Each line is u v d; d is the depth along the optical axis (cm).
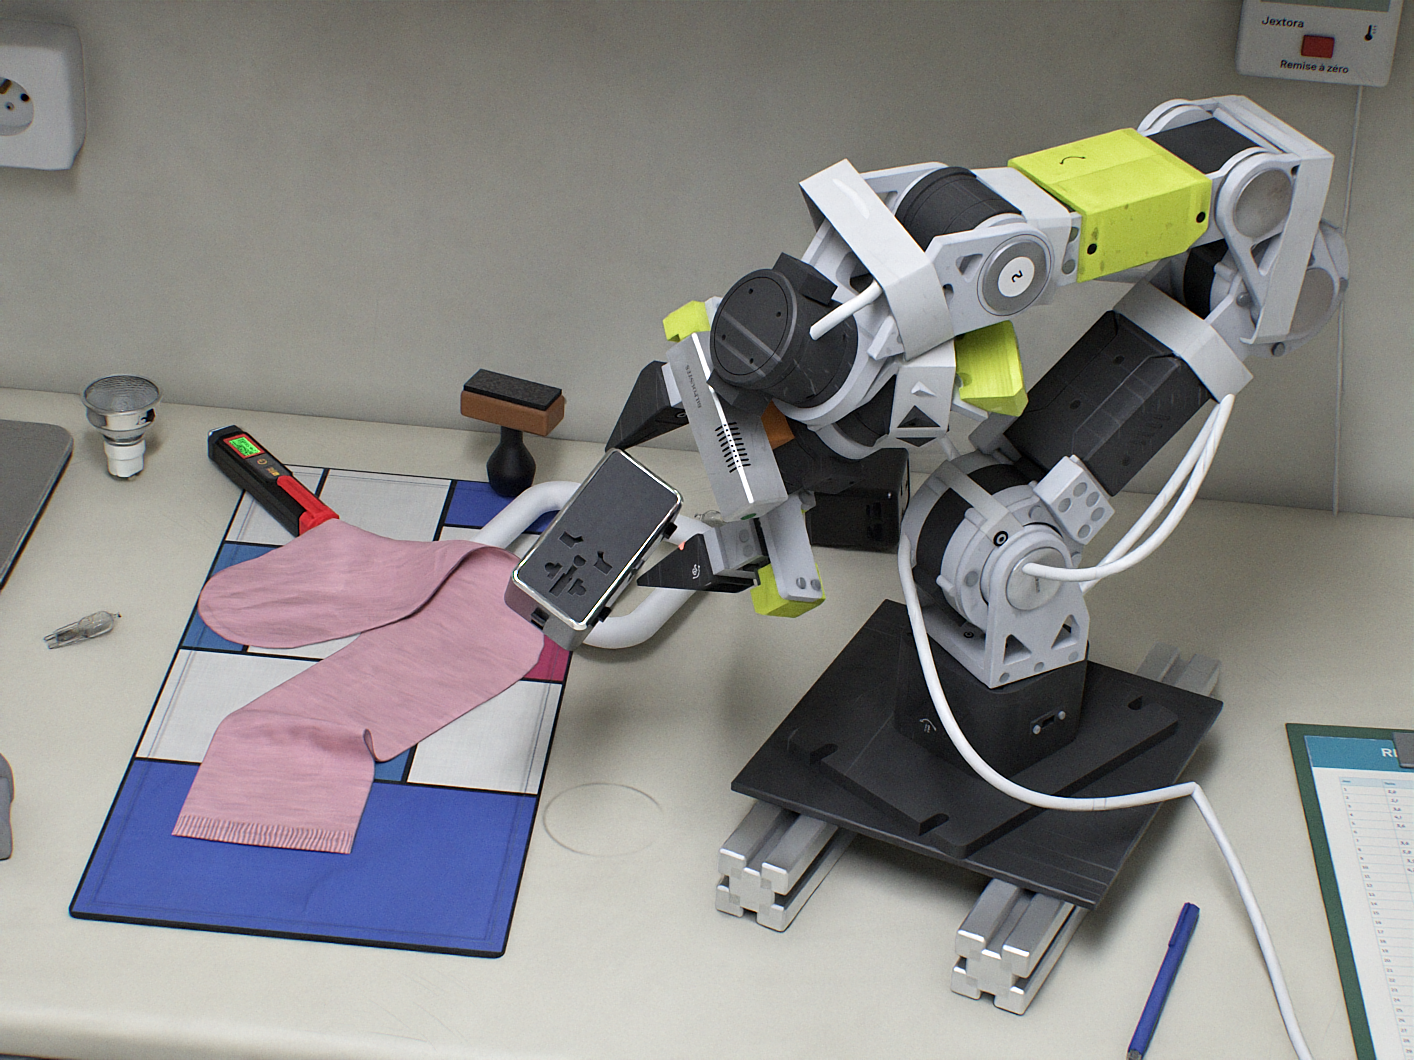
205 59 194.4
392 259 200.5
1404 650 190.2
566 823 171.5
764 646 187.0
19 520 190.9
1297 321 162.6
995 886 162.3
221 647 183.3
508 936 162.9
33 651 182.5
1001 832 164.6
